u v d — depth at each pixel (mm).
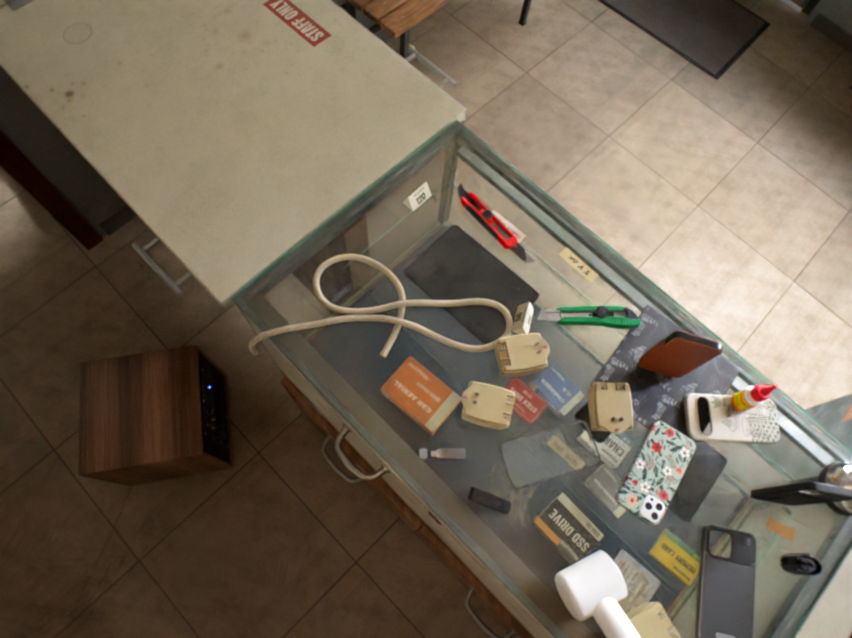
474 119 2338
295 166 1085
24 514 1702
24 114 1523
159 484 1757
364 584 1687
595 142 2329
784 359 2024
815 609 848
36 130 1581
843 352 2047
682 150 2340
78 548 1677
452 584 1700
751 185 2295
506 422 879
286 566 1693
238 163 1081
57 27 1182
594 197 2230
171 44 1180
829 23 2588
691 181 2285
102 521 1708
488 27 2531
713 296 2101
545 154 2293
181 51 1174
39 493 1726
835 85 2527
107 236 2056
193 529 1716
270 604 1653
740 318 2074
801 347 2045
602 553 816
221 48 1183
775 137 2394
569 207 2207
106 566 1664
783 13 2679
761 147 2370
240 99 1136
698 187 2276
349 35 1214
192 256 1005
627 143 2337
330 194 1067
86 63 1151
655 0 2649
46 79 1131
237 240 1021
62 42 1168
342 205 1060
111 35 1181
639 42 2551
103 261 2019
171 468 1569
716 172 2308
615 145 2329
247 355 1923
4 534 1678
